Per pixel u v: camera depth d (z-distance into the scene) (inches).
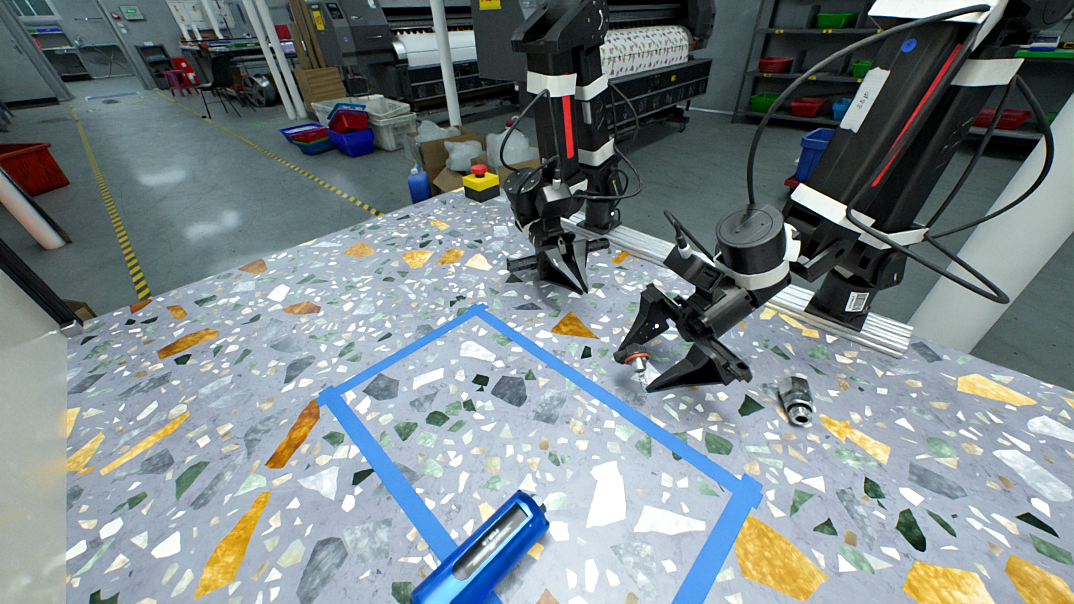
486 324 23.42
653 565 12.96
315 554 13.59
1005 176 117.01
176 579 13.11
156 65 356.00
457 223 35.07
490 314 24.18
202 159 162.85
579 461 16.06
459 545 13.66
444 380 19.91
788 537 13.51
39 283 22.52
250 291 27.23
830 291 20.97
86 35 457.44
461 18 192.63
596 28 20.59
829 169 15.49
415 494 15.17
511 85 217.19
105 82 429.61
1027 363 57.54
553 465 15.96
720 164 134.92
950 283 51.32
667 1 162.83
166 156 168.70
